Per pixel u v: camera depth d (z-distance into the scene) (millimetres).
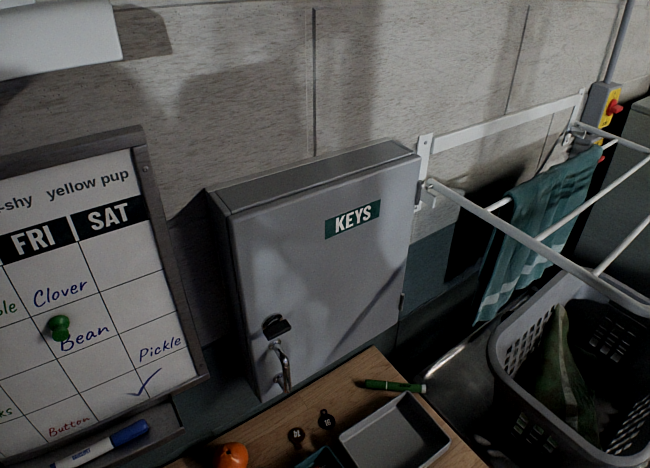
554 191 739
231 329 568
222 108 413
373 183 497
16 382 373
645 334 899
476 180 820
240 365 602
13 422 386
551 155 1014
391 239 579
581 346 1034
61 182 330
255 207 413
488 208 612
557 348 942
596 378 949
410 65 554
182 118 391
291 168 489
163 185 410
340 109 511
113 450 452
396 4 495
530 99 812
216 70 391
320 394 744
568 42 812
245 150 453
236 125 432
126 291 418
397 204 550
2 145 299
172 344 492
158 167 398
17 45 198
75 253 365
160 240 413
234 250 410
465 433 841
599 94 972
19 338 359
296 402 727
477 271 1048
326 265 512
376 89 535
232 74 403
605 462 573
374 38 494
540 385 898
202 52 375
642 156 1054
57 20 208
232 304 500
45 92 305
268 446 650
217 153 432
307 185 454
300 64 447
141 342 460
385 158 524
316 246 483
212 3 361
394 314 691
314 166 495
